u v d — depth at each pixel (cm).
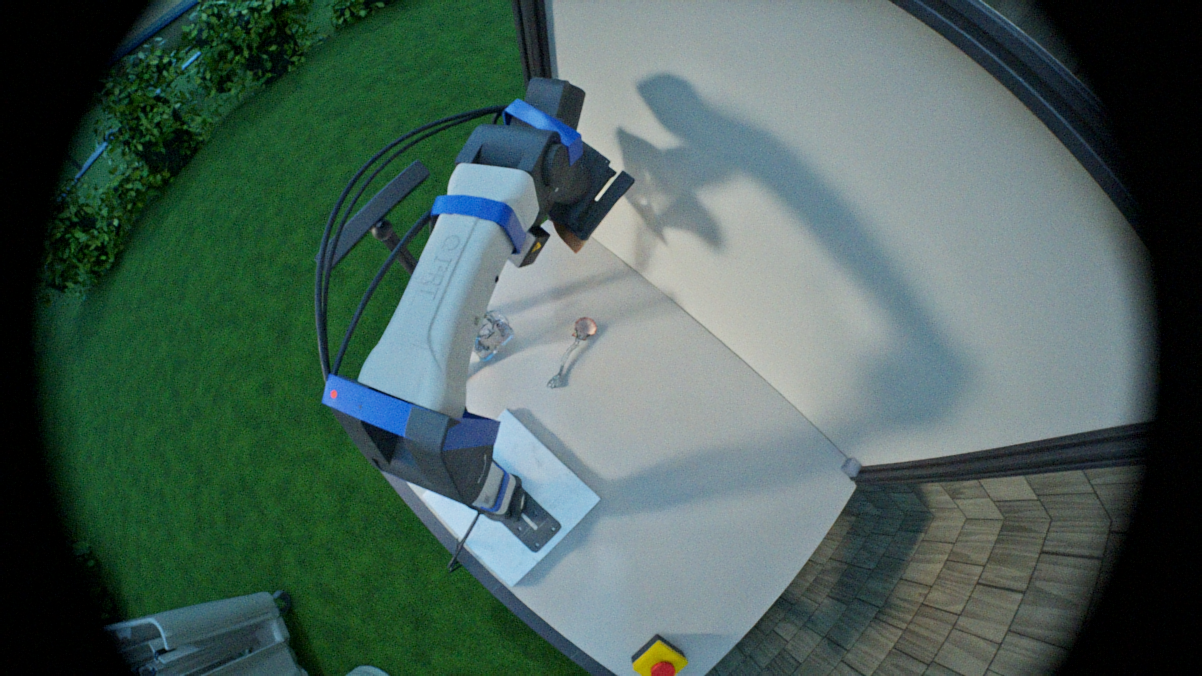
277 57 238.7
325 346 22.3
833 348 48.8
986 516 57.4
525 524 61.3
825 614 88.8
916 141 20.7
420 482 27.1
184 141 211.1
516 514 52.2
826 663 70.4
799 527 62.5
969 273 24.0
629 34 32.8
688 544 62.4
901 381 41.1
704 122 37.0
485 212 25.8
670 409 69.6
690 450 67.4
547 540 60.5
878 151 24.4
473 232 25.5
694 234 54.8
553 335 73.8
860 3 15.5
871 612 72.5
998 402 28.0
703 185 45.4
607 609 59.0
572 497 63.7
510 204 26.6
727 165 39.8
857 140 25.3
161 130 181.1
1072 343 16.8
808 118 27.4
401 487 65.5
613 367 72.0
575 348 73.1
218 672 63.2
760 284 51.9
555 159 29.3
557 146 29.0
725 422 68.8
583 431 68.6
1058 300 16.7
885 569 81.2
